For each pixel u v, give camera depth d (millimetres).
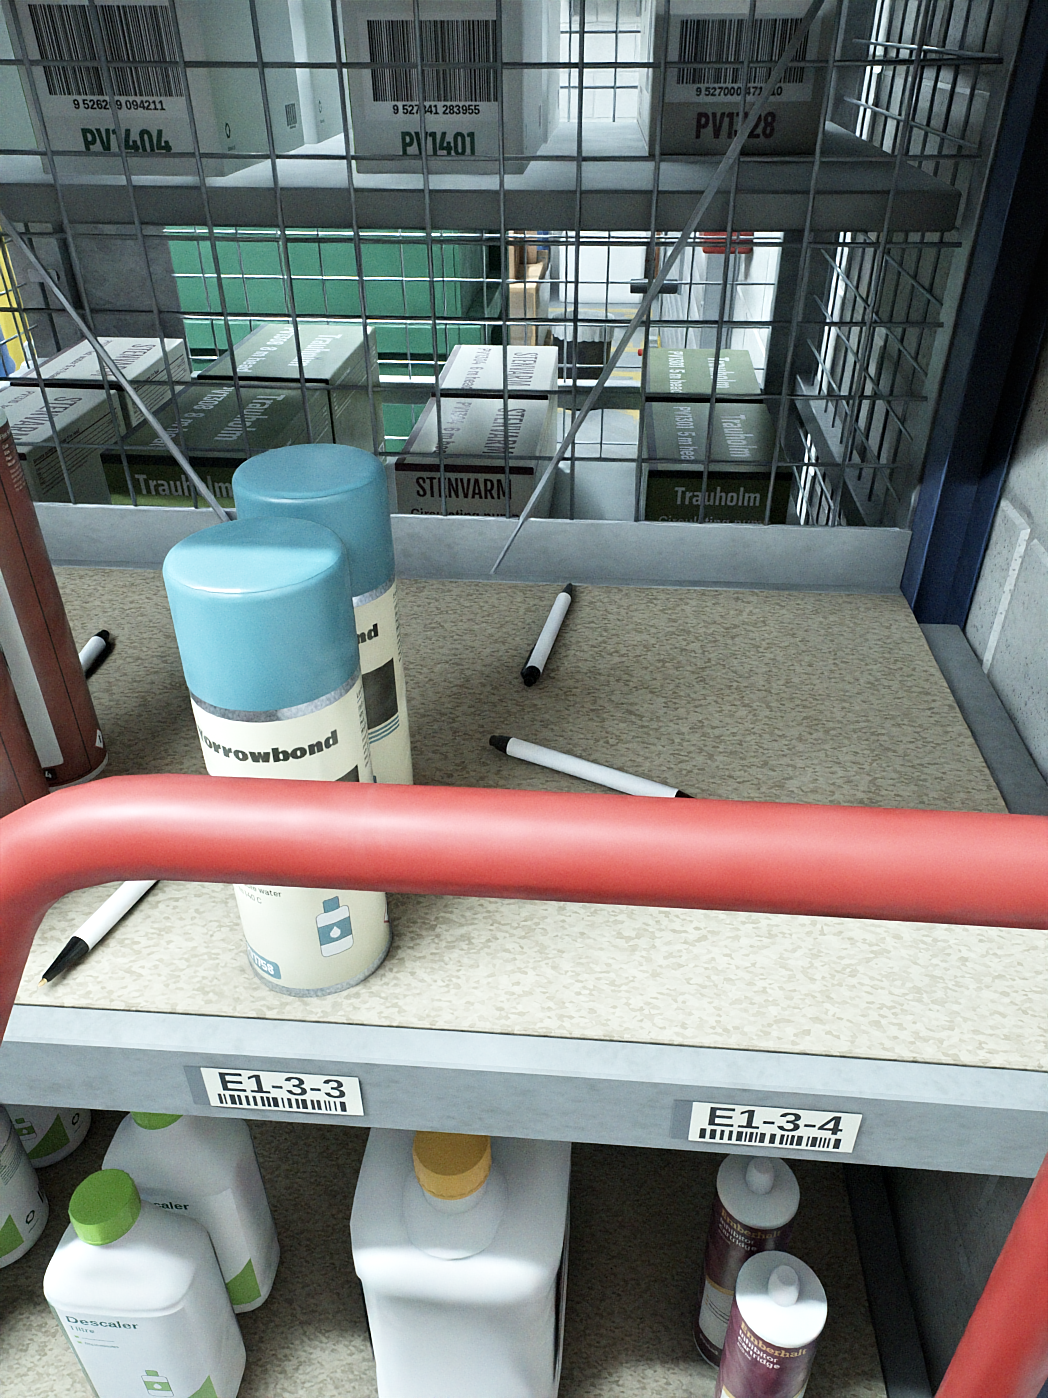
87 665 662
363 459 433
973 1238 705
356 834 224
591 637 702
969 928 476
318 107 923
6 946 254
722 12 785
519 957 462
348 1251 810
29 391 1072
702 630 709
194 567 348
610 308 5882
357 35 706
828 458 1047
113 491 882
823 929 476
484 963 459
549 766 574
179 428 773
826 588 761
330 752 382
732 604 740
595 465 1302
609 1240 816
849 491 950
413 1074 420
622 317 5704
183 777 239
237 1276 740
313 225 703
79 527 792
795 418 1286
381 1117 439
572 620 722
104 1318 624
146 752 594
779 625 714
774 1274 586
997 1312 320
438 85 719
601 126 1063
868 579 762
